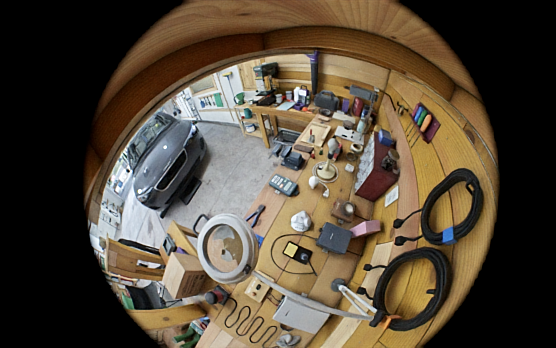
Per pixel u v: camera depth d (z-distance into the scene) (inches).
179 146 55.41
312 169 33.39
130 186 91.83
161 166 46.67
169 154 50.79
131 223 55.98
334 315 13.42
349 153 35.56
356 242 22.64
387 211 18.36
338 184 30.49
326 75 43.36
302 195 29.59
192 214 65.27
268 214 27.62
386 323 3.09
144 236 51.62
